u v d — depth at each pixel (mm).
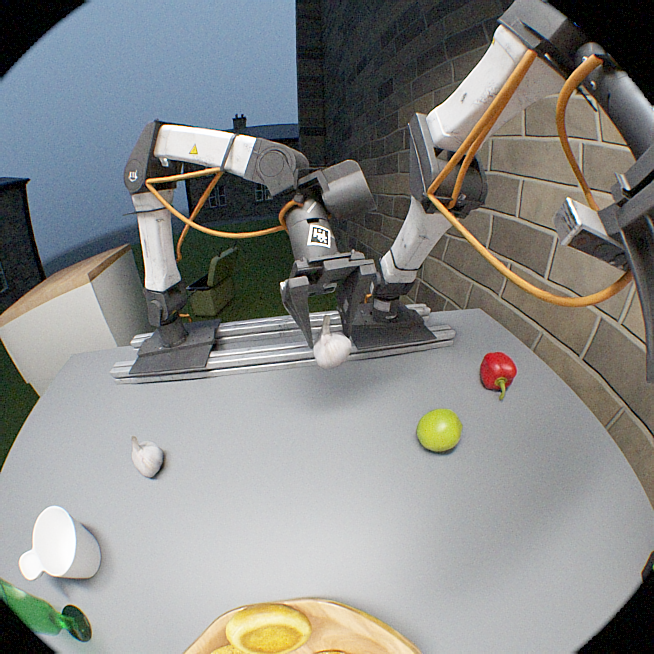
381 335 519
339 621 117
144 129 209
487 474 273
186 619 117
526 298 592
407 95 836
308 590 173
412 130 220
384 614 139
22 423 895
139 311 1199
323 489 290
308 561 206
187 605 135
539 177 406
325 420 392
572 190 313
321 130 2569
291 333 604
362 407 412
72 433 316
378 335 519
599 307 325
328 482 298
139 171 251
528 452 283
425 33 426
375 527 239
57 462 250
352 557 208
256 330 582
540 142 339
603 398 311
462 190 222
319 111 2390
